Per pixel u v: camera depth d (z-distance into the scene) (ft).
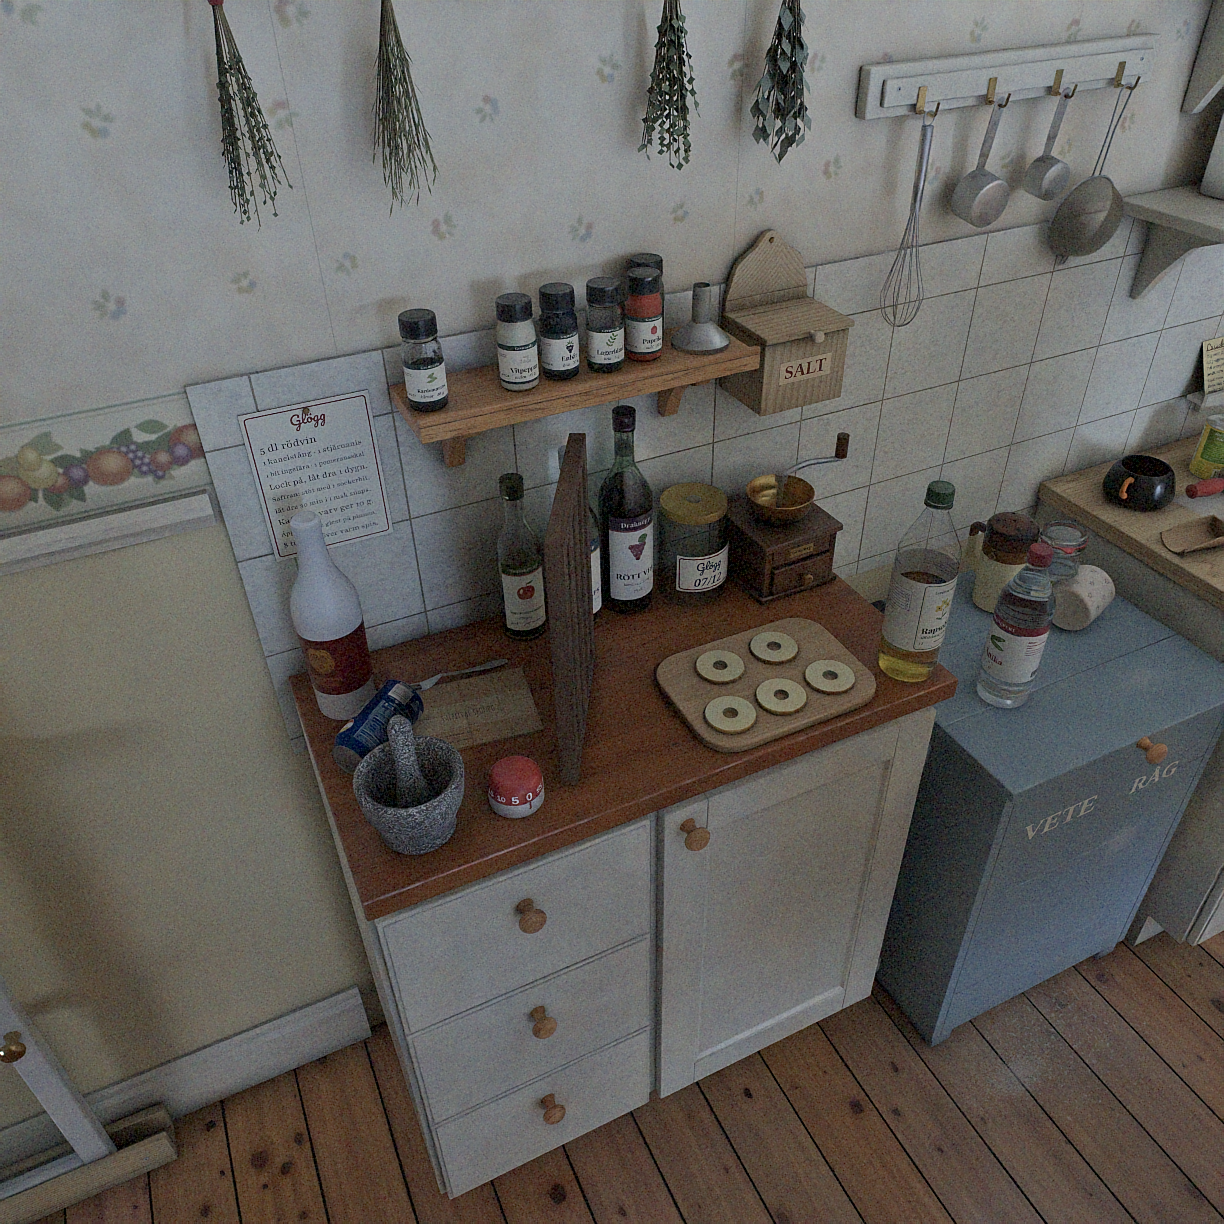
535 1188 5.344
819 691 4.200
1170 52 4.748
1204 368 6.041
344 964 5.689
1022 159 4.707
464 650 4.552
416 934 3.744
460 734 4.097
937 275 4.827
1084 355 5.605
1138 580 5.619
